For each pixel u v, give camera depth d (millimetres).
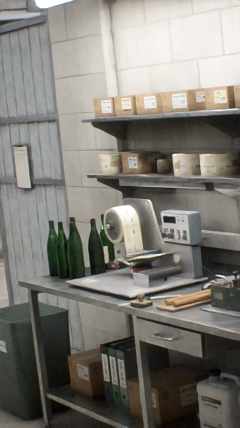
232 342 4186
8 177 7256
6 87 7092
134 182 5332
